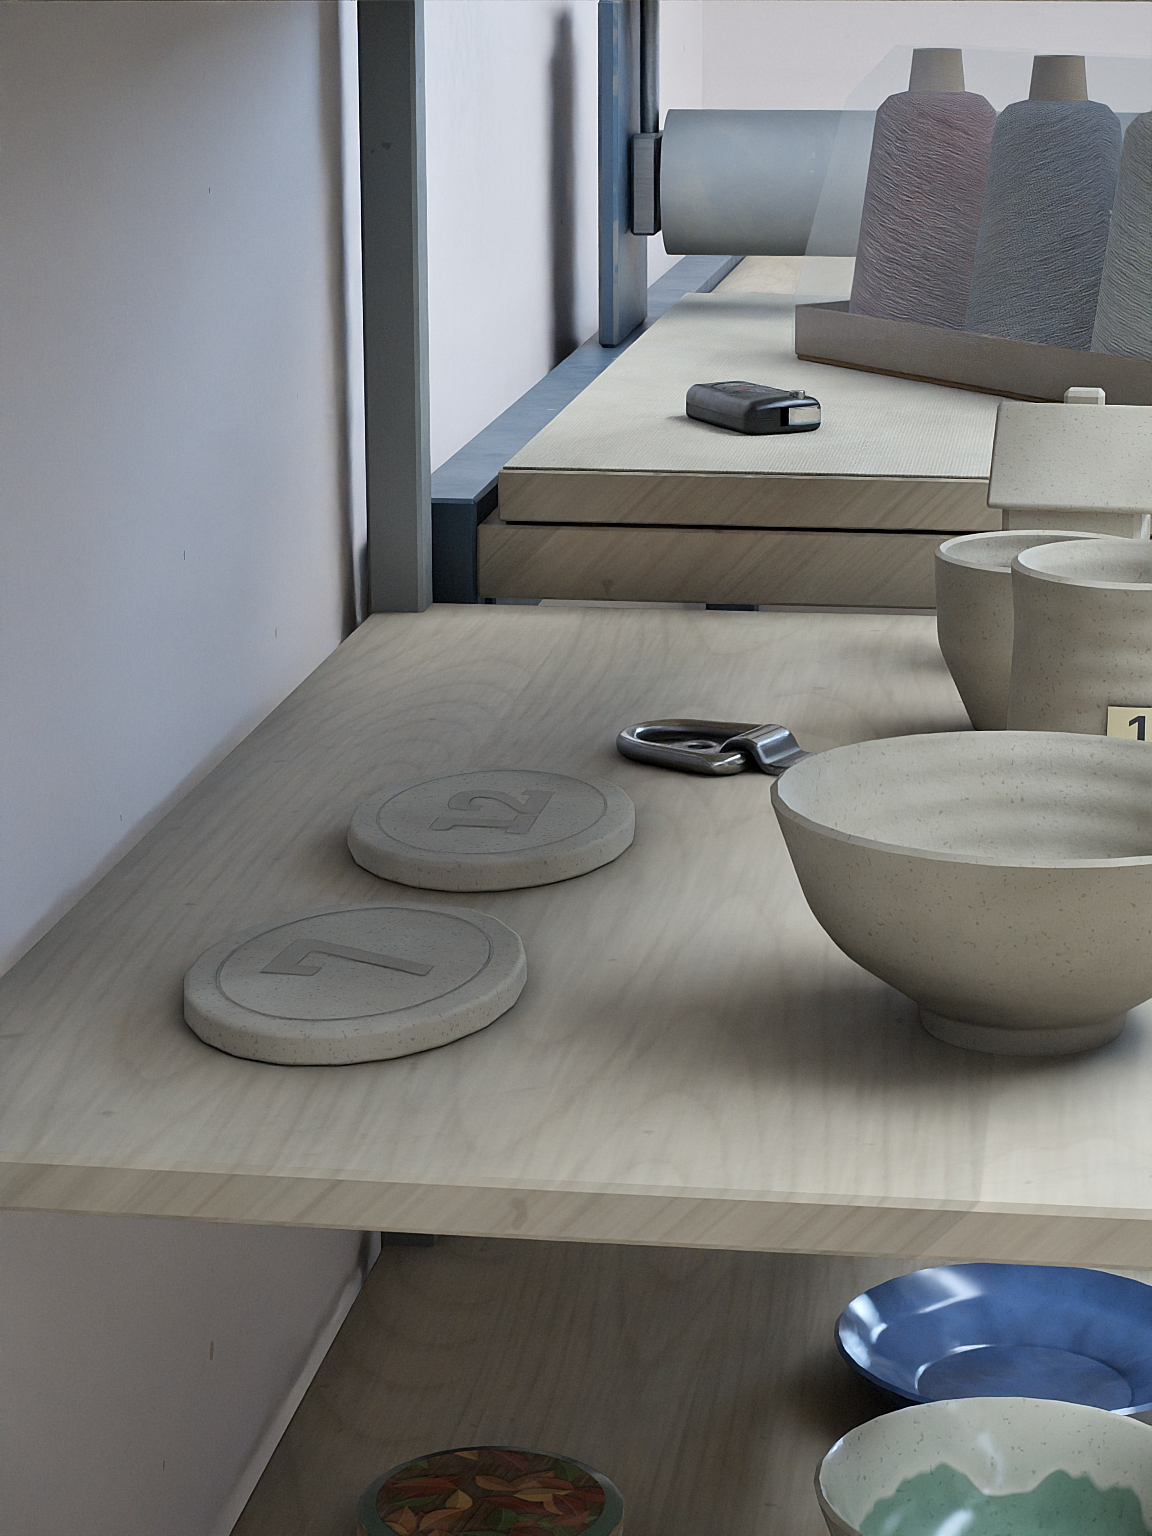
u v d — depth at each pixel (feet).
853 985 3.251
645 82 6.762
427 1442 4.537
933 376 5.812
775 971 3.295
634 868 3.646
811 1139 2.849
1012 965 2.922
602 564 5.013
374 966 3.207
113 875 3.628
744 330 6.559
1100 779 3.274
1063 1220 2.699
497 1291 5.030
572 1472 4.263
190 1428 4.229
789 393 5.335
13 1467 3.511
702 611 4.953
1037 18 9.053
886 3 9.101
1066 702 3.582
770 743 4.054
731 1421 4.596
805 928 3.431
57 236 3.526
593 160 7.272
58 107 3.513
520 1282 5.062
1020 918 2.891
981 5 9.066
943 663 4.612
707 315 6.796
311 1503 4.364
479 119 5.914
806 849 3.006
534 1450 4.327
